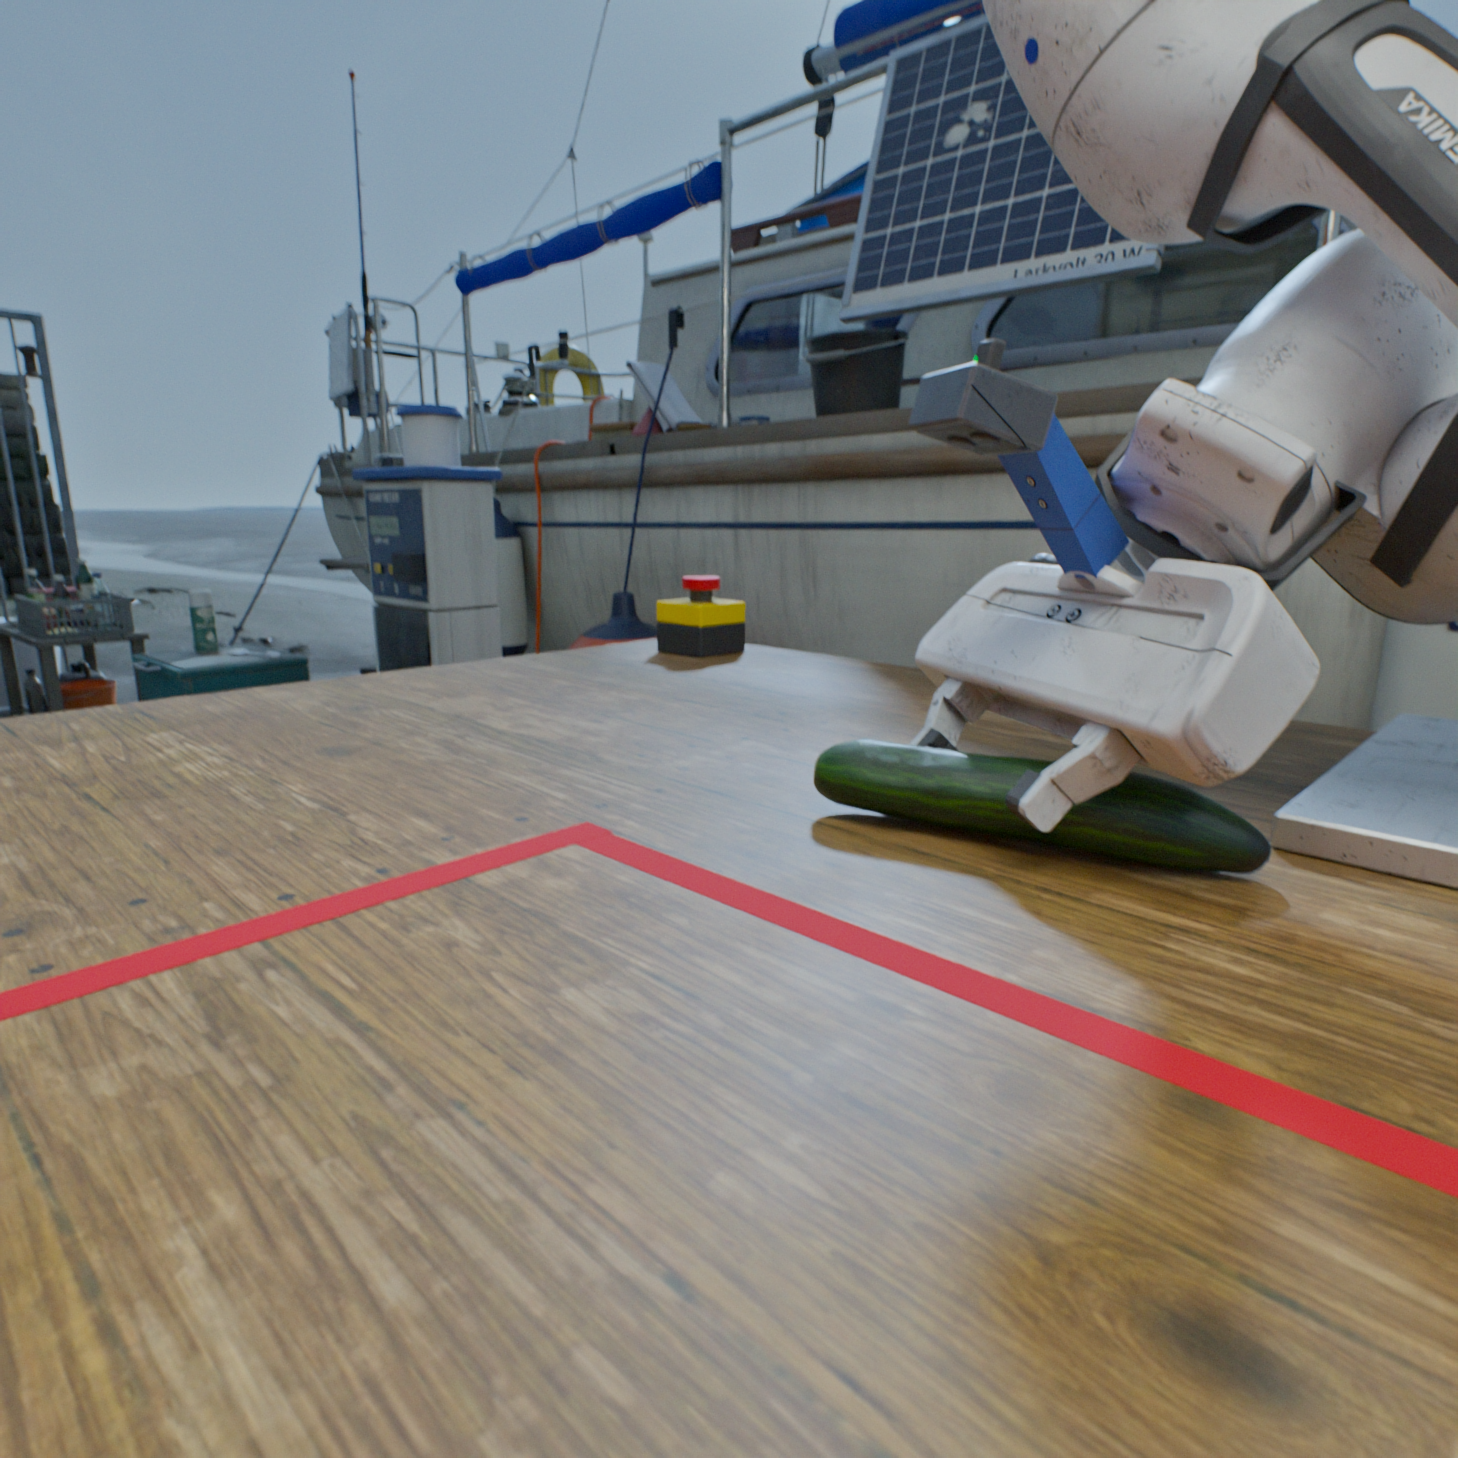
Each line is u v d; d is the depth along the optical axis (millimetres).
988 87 1472
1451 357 403
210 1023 270
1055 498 392
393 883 371
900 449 1664
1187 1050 260
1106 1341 168
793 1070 249
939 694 475
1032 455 384
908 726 652
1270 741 341
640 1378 160
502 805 471
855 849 413
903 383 2178
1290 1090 242
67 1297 176
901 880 379
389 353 4511
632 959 310
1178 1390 159
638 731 632
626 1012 277
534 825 442
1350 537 429
